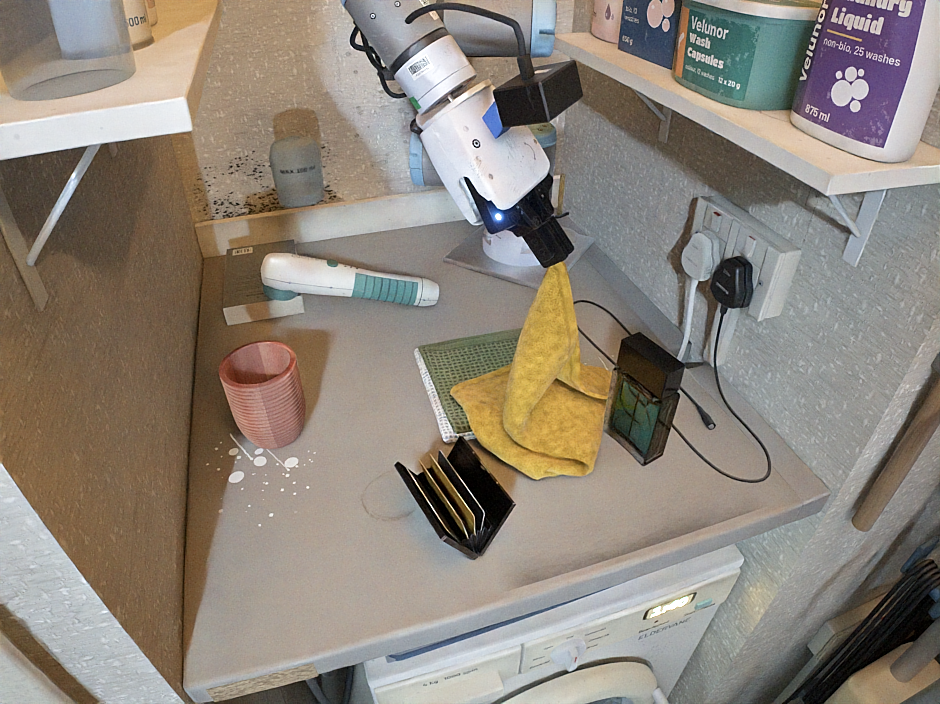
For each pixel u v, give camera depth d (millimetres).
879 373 544
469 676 713
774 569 741
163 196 773
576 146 1058
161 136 816
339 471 641
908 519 764
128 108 251
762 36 455
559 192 1111
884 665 792
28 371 325
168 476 569
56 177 412
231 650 482
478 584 539
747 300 652
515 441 649
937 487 733
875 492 608
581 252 1009
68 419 368
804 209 597
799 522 684
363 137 985
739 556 786
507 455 636
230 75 862
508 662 723
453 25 567
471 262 976
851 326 567
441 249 1027
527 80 469
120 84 280
